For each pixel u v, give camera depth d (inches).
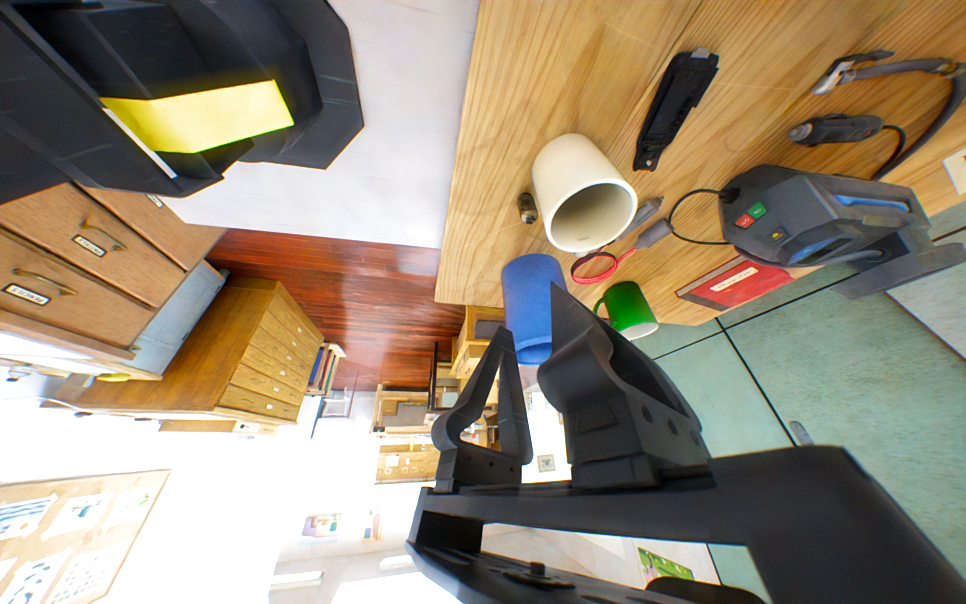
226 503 70.98
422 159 11.69
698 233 13.34
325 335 90.54
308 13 6.86
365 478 155.42
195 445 65.22
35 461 34.95
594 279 16.58
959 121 8.07
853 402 41.35
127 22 4.25
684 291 18.36
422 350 108.70
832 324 45.12
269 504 73.96
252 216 13.68
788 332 51.71
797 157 9.39
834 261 8.71
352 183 12.49
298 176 11.85
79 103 4.09
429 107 9.74
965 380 31.21
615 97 7.58
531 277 13.23
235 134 6.32
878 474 37.54
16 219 17.56
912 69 6.49
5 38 3.27
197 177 6.45
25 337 19.41
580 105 7.79
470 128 8.32
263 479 76.98
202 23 5.20
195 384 43.17
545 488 2.31
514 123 8.24
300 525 133.22
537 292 12.61
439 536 3.84
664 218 12.08
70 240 20.88
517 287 13.39
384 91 9.11
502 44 6.37
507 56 6.61
